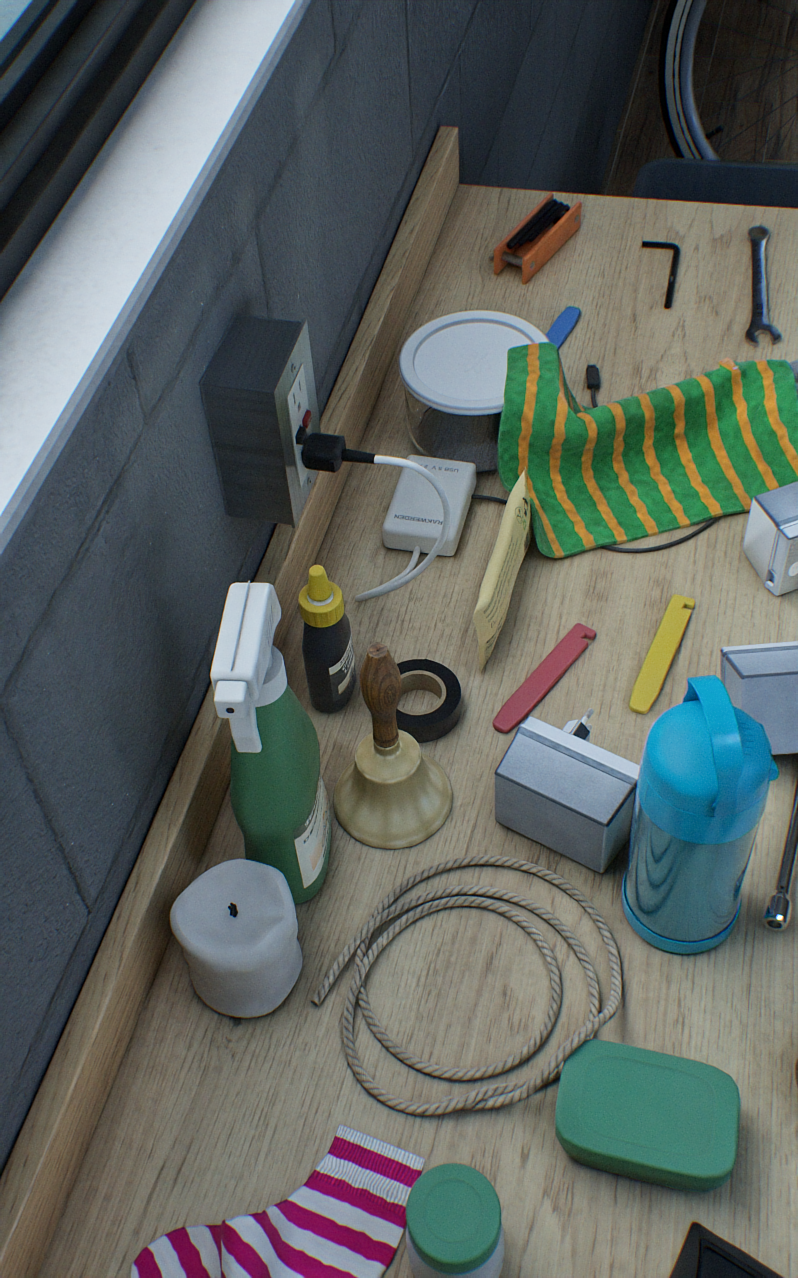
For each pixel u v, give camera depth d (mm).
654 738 772
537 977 876
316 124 1019
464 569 1101
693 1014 856
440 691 1010
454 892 911
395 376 1256
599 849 895
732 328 1269
